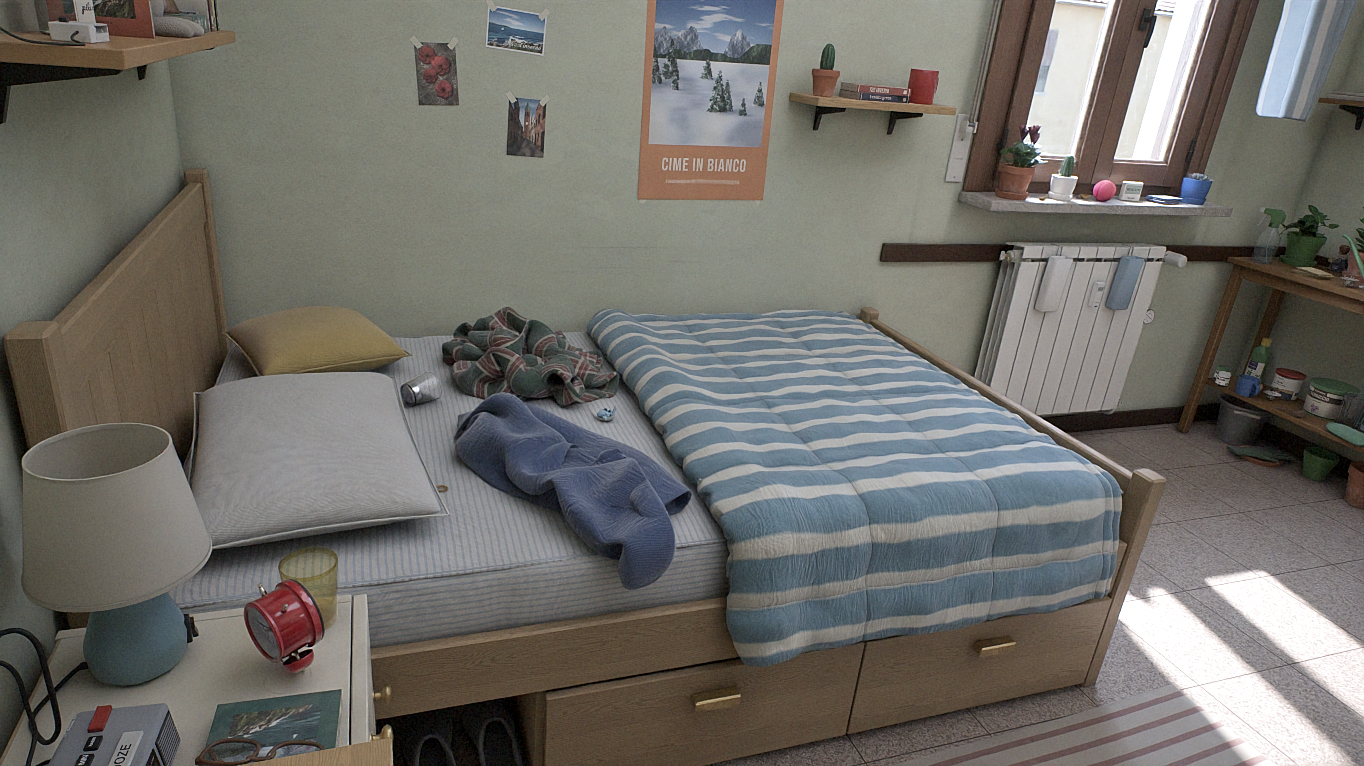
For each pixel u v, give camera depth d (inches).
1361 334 123.19
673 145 94.35
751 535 56.98
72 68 40.15
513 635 54.55
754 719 64.39
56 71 40.00
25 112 43.77
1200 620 89.26
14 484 40.22
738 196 99.31
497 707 66.19
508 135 88.11
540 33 85.31
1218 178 123.23
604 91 89.63
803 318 99.79
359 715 39.70
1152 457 127.07
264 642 40.96
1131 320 121.60
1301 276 118.20
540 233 93.31
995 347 116.81
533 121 88.41
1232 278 127.61
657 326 93.52
